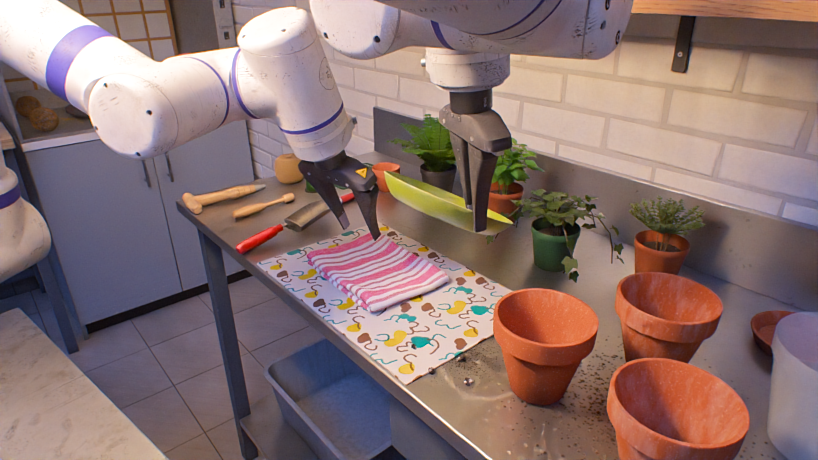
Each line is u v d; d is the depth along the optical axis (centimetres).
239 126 241.4
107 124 62.2
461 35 45.2
